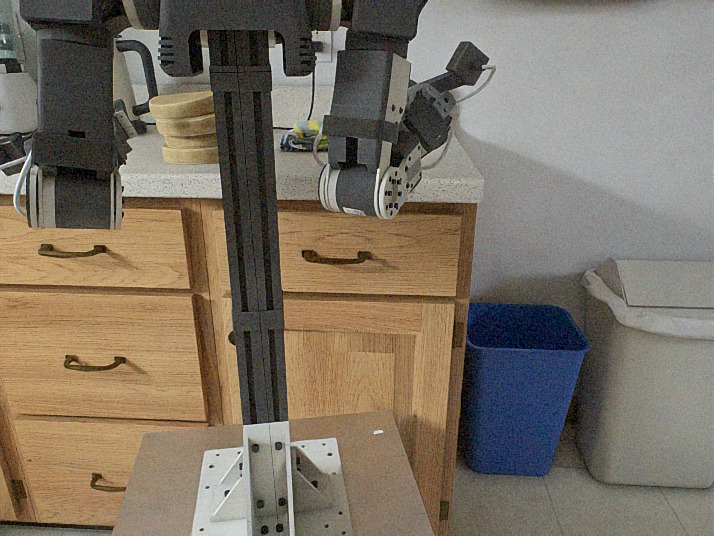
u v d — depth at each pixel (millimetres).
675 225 1506
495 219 1532
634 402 1382
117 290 1021
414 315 979
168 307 1005
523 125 1435
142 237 957
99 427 1116
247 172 605
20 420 1123
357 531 774
